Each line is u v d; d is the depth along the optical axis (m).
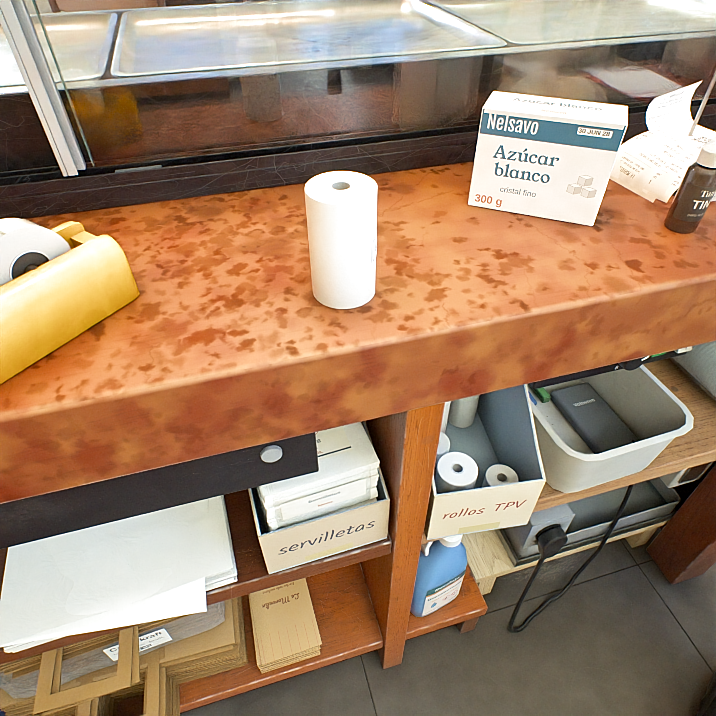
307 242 0.427
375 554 0.617
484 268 0.400
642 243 0.426
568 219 0.449
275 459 0.432
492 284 0.384
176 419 0.332
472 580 0.916
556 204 0.444
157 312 0.360
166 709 0.726
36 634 0.506
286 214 0.462
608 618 0.993
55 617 0.516
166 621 0.697
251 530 0.619
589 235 0.435
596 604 1.012
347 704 0.891
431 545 0.787
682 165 0.464
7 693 0.713
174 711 0.755
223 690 0.794
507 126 0.418
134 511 0.432
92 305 0.341
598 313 0.382
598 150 0.405
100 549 0.569
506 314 0.359
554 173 0.428
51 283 0.314
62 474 0.336
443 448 0.632
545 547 0.711
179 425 0.337
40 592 0.534
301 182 0.505
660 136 0.480
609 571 1.059
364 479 0.529
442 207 0.471
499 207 0.464
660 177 0.470
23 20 0.373
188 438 0.347
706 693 0.863
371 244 0.339
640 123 0.570
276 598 0.860
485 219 0.455
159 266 0.402
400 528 0.577
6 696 0.711
